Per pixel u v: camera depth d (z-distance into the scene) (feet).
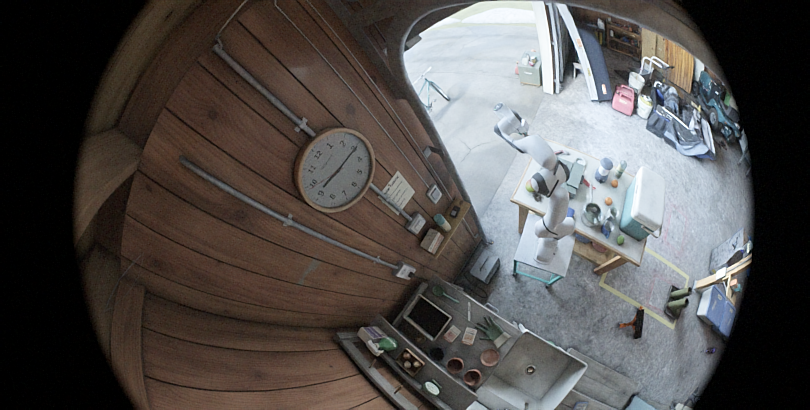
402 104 2.606
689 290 2.020
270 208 1.910
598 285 4.959
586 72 6.877
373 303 4.094
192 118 0.960
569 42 9.128
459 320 4.199
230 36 0.849
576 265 5.635
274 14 1.008
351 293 3.452
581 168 4.005
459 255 6.536
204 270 1.457
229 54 0.946
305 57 1.484
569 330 4.875
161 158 0.825
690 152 3.212
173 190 1.017
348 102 2.066
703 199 2.593
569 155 4.563
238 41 0.936
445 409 2.390
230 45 0.902
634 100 5.993
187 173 1.098
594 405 2.516
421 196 3.771
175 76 0.702
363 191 2.597
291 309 2.581
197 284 1.400
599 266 4.808
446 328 4.238
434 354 3.993
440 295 4.582
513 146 3.228
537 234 3.452
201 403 0.531
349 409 1.785
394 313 4.995
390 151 2.825
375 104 2.322
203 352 1.043
